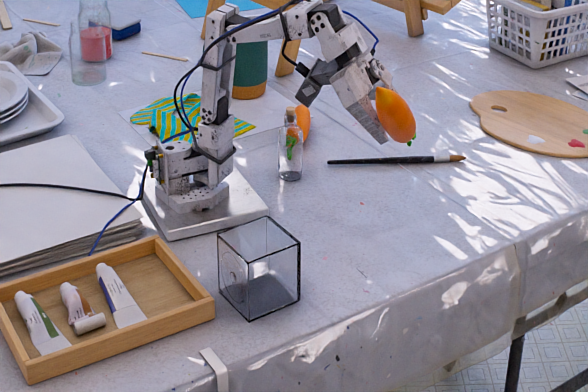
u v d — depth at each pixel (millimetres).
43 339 1092
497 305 1276
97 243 1280
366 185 1438
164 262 1241
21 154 1482
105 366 1064
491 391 2159
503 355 2276
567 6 1856
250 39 1225
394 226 1331
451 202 1388
